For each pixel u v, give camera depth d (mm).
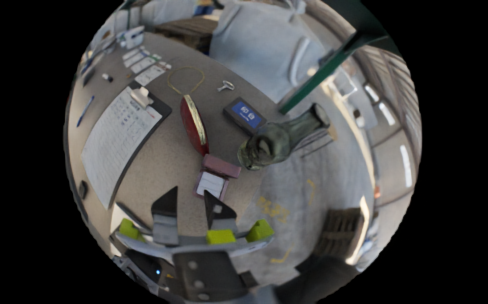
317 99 2861
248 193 236
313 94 2879
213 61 381
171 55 319
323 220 1242
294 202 1201
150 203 147
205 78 326
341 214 1060
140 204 134
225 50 801
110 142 137
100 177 91
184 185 194
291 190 1256
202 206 190
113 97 168
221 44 771
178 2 603
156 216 63
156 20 661
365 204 2493
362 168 3218
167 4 500
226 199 214
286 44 562
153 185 166
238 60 823
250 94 369
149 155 184
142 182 156
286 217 1079
